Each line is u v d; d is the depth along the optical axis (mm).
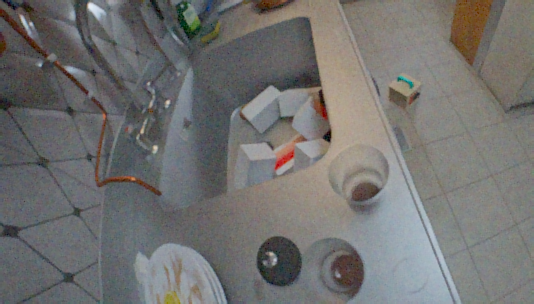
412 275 260
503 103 1517
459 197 1239
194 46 516
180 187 363
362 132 353
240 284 240
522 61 1193
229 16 593
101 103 181
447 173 1306
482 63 1588
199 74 503
